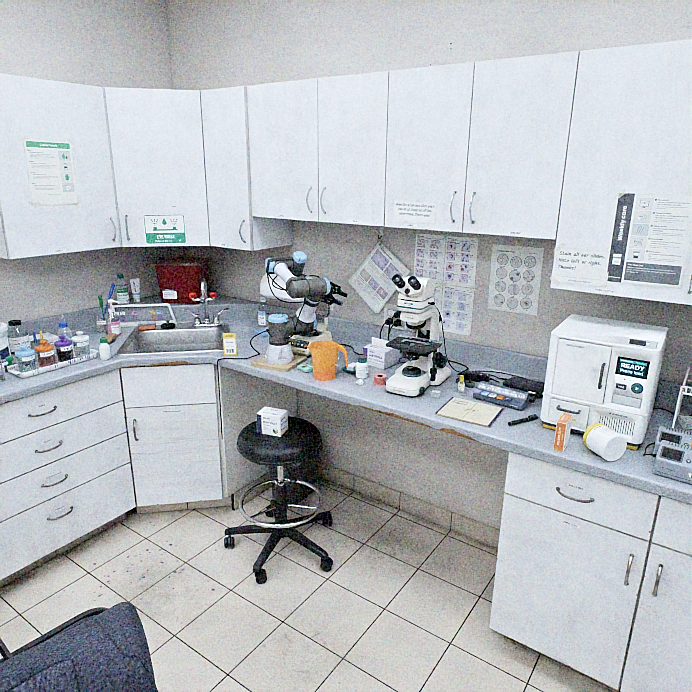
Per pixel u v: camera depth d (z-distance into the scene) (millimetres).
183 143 2685
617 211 1727
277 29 2677
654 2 1807
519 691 1934
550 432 1855
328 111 2247
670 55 1556
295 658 2055
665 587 1644
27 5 2502
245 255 3177
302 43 2615
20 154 2323
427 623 2220
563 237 1840
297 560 2570
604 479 1671
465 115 1930
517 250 2262
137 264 3212
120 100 2581
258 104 2447
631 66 1615
